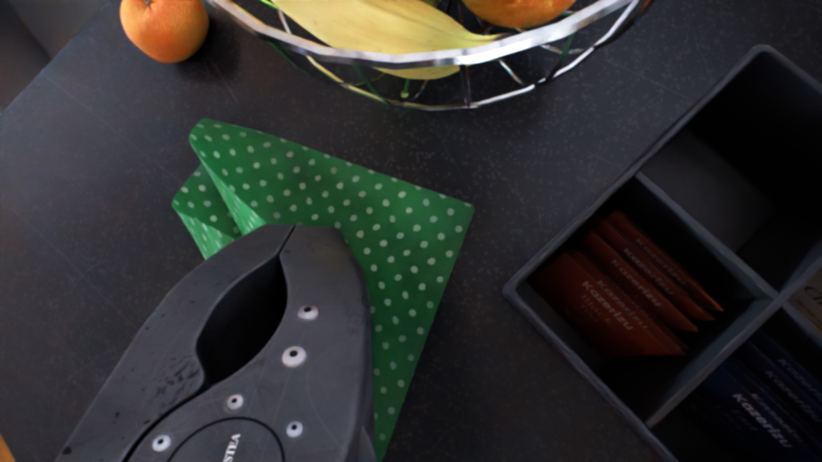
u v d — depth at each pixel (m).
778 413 0.189
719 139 0.262
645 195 0.205
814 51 0.276
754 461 0.237
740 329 0.185
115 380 0.105
